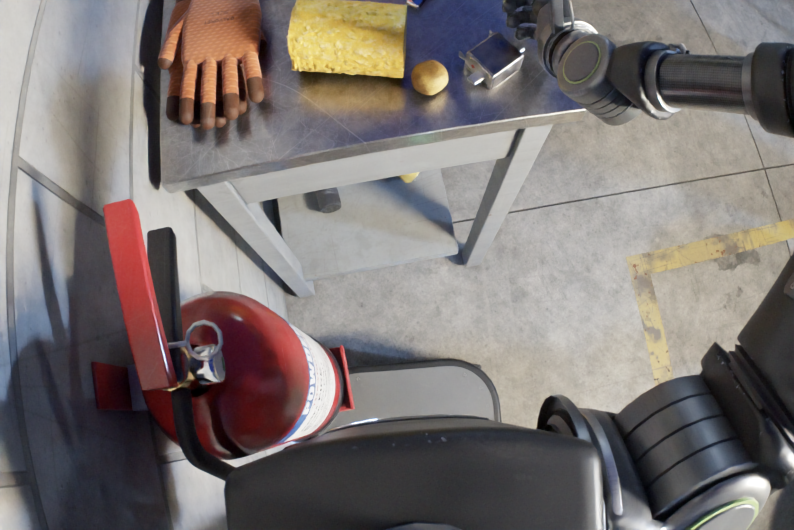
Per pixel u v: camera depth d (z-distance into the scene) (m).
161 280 0.381
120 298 0.331
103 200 0.504
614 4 1.689
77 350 0.405
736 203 1.508
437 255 1.294
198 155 0.631
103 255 0.487
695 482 0.228
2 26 0.318
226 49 0.621
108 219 0.327
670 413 0.270
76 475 0.351
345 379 0.795
